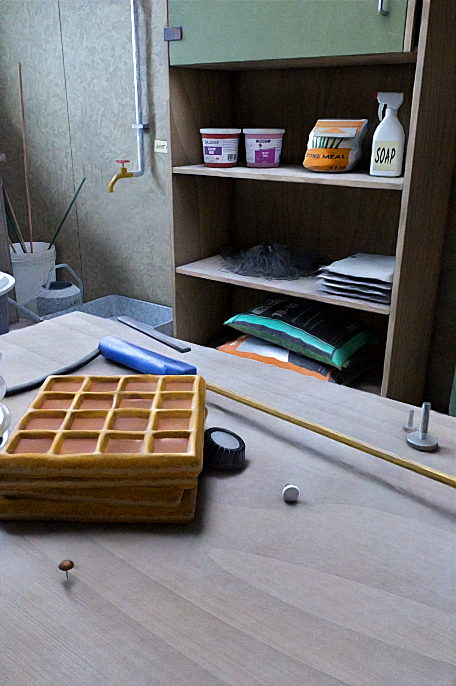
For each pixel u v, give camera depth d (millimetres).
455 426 641
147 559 453
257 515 501
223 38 1924
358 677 358
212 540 472
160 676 359
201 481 547
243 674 360
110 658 371
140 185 2869
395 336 1883
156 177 2793
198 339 2573
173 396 577
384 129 1829
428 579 433
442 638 385
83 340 882
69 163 3125
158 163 2761
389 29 1615
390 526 488
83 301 3388
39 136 3206
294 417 602
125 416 543
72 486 485
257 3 1820
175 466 471
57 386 605
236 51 1910
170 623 396
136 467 471
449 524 490
